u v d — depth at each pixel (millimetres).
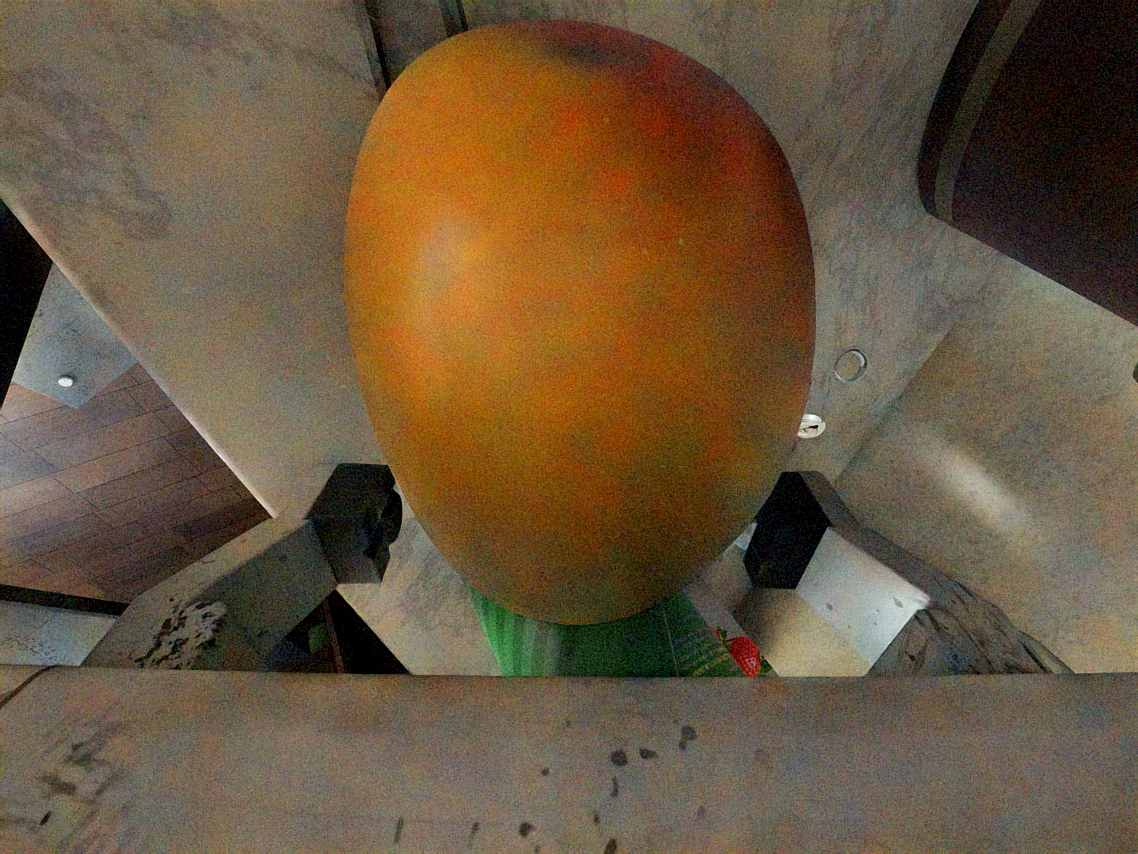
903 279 262
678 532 56
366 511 81
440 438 54
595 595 69
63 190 75
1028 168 153
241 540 73
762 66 126
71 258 82
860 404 380
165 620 61
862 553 75
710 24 111
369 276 52
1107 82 127
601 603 74
